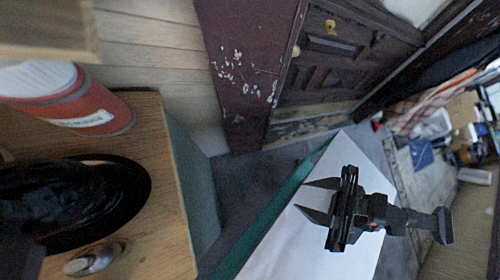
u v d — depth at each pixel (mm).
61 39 139
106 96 264
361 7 575
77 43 144
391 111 1216
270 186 1118
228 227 928
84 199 226
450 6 827
